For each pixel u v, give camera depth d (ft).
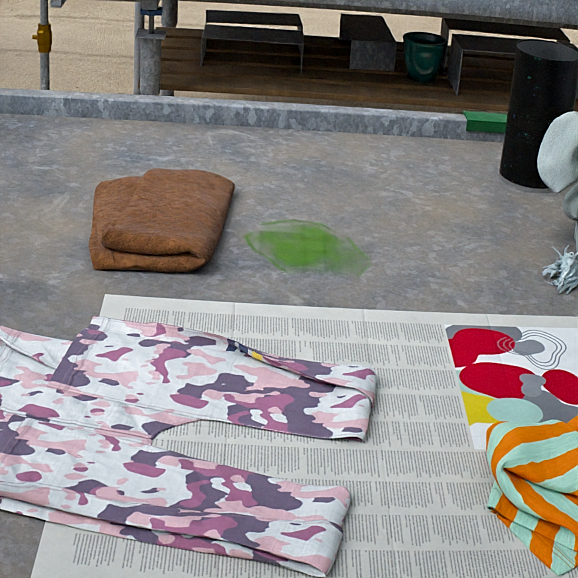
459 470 3.004
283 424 3.218
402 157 5.192
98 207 4.488
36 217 4.537
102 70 13.681
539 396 3.336
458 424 3.216
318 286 4.034
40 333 3.710
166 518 2.758
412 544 2.716
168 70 10.331
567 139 4.086
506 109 9.679
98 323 3.754
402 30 15.733
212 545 2.697
